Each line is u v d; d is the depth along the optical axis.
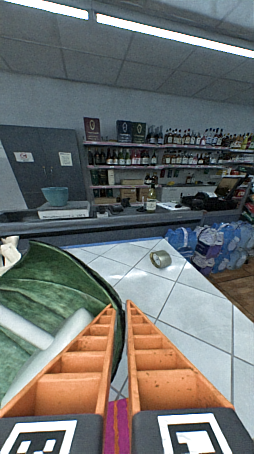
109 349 0.081
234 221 1.541
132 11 1.092
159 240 0.854
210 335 0.372
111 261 0.660
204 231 1.322
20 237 1.077
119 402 0.259
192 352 0.338
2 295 0.198
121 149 2.258
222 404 0.054
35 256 0.191
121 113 2.296
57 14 1.129
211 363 0.319
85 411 0.062
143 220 1.285
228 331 0.382
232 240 1.383
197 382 0.065
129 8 1.080
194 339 0.363
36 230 1.095
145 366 0.078
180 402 0.064
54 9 1.019
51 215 1.146
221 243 1.289
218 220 1.553
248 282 1.461
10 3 1.056
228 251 1.483
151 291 0.502
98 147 2.390
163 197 2.818
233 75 1.850
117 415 0.247
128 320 0.112
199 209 1.461
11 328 0.140
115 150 2.265
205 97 2.435
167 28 1.187
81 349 0.089
